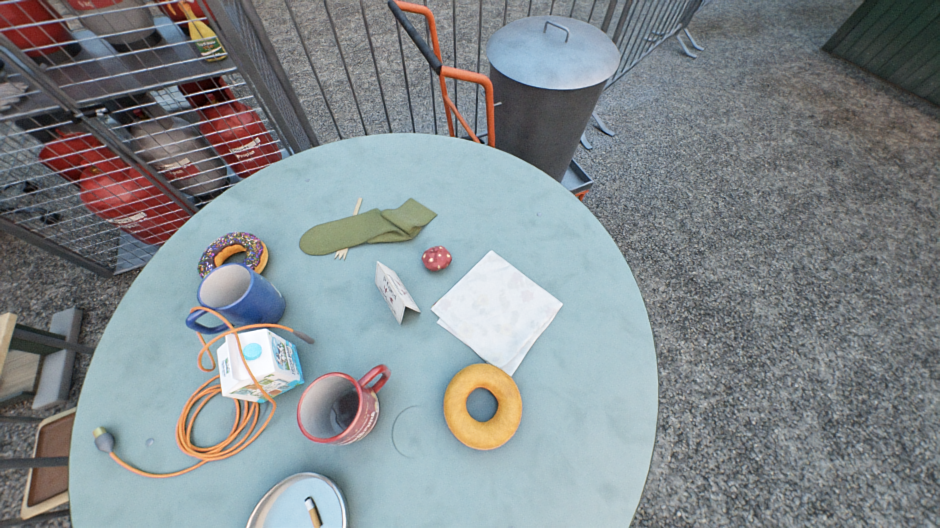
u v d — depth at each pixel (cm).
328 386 39.5
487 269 53.8
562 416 42.8
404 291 50.3
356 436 36.7
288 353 43.9
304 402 35.5
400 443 41.2
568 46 112.9
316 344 47.8
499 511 37.6
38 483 106.8
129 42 124.9
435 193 63.1
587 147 214.4
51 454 111.2
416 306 50.4
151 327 49.2
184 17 126.6
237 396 38.4
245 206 61.5
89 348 97.9
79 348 95.2
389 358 46.7
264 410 43.2
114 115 151.4
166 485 39.0
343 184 64.4
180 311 50.5
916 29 233.7
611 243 56.9
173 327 49.2
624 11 170.9
